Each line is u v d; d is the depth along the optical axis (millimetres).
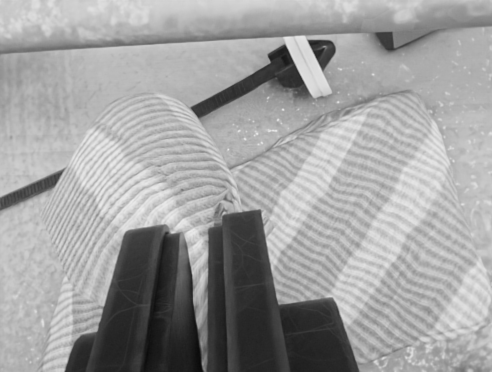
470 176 124
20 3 92
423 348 113
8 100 168
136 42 94
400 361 113
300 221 121
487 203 121
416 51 140
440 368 111
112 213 68
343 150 121
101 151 82
